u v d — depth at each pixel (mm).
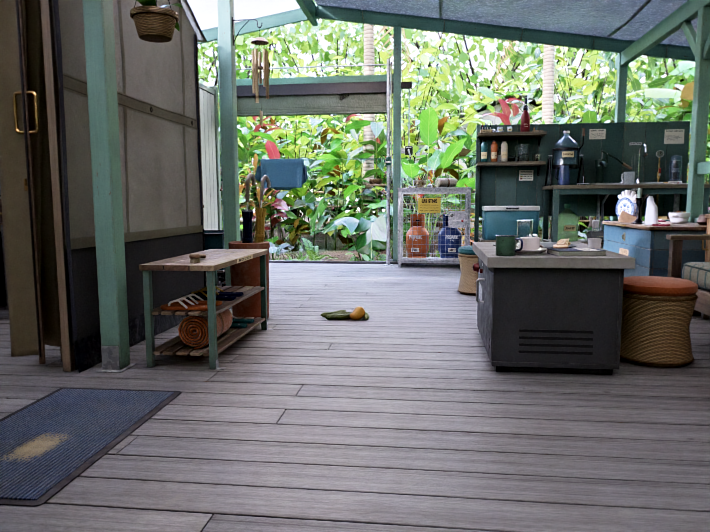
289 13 6953
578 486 1564
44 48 2478
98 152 2551
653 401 2220
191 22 3861
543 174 6727
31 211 2557
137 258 3199
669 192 6040
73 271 2620
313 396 2298
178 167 3692
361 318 3814
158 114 3414
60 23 2497
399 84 6871
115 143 2588
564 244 2685
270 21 6990
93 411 2121
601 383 2445
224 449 1807
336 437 1896
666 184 6012
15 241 2583
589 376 2538
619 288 2492
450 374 2577
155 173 3389
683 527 1366
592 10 5585
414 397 2277
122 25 2999
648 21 5678
